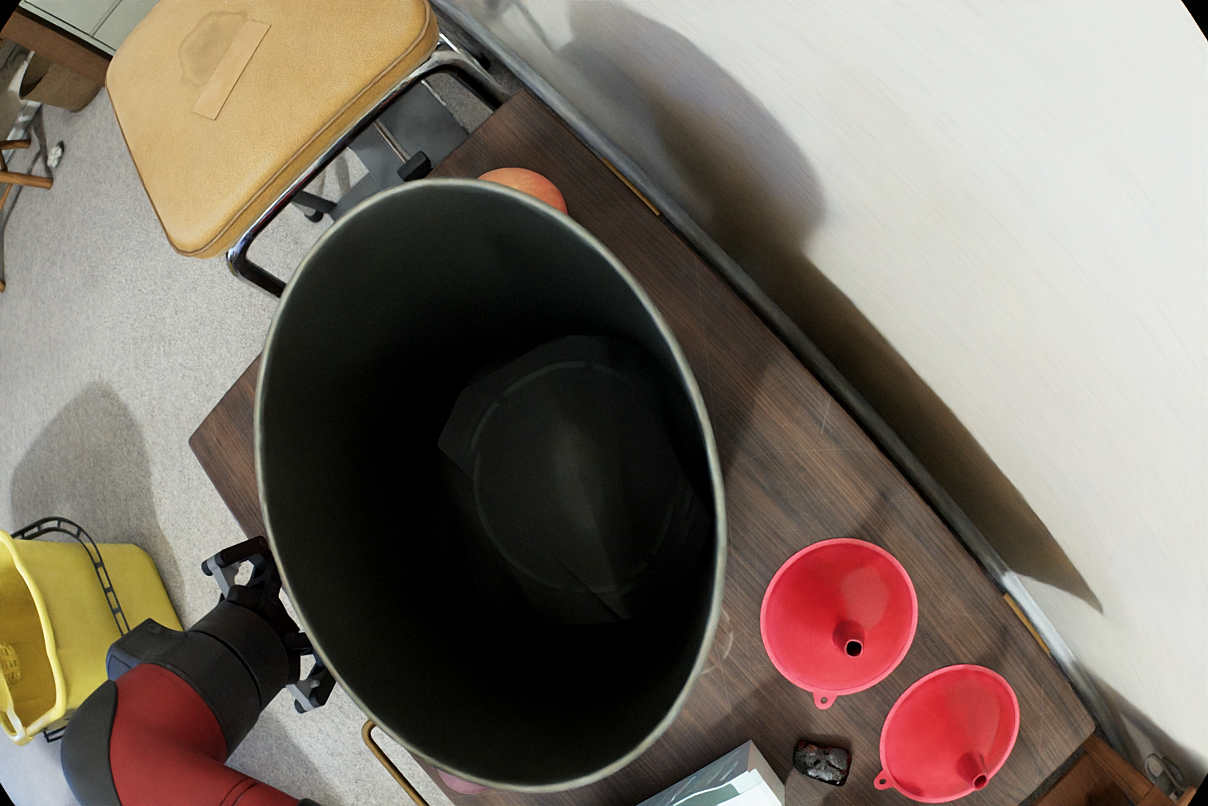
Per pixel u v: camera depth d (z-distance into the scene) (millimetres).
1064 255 296
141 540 1372
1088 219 255
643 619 503
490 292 464
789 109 458
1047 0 174
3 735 1533
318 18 612
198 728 392
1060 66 198
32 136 1606
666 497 505
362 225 361
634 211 633
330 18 609
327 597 367
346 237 362
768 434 599
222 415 702
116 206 1458
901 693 561
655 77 652
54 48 1117
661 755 596
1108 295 281
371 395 445
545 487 532
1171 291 226
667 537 504
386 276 404
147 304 1408
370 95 627
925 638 561
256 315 1343
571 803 607
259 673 476
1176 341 244
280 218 1349
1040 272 330
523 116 660
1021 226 315
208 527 1335
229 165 619
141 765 322
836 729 569
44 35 1040
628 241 632
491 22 1104
